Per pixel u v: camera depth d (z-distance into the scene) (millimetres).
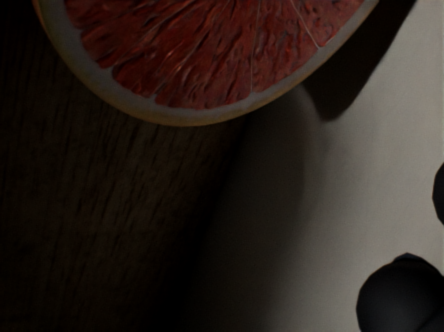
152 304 314
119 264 273
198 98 159
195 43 146
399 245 222
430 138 205
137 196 251
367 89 221
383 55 213
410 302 120
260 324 288
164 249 288
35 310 256
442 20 195
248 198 279
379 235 228
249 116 269
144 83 144
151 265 290
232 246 293
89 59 129
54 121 199
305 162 249
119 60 134
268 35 160
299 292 265
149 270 292
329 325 255
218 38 149
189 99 157
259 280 283
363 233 233
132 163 236
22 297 245
